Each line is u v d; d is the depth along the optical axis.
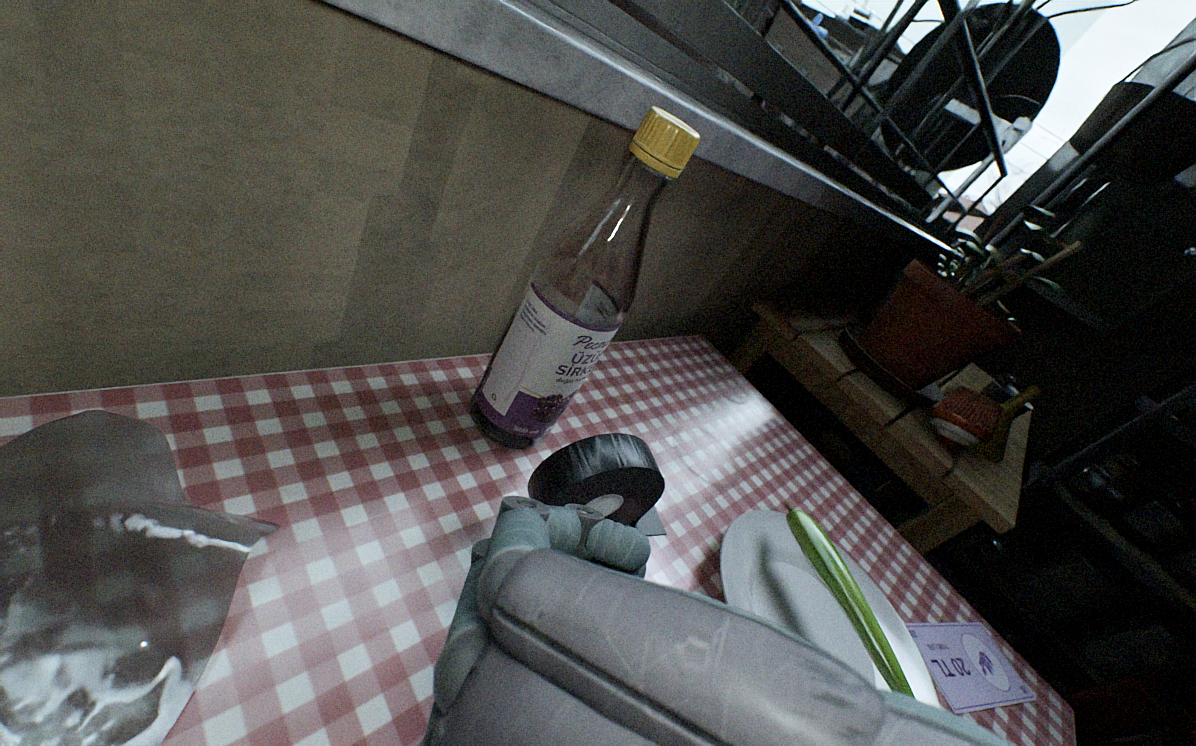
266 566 0.227
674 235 0.507
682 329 0.701
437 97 0.268
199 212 0.242
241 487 0.247
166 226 0.238
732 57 0.487
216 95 0.213
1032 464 2.070
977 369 1.221
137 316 0.260
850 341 0.731
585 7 0.360
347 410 0.311
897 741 0.060
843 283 1.016
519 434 0.340
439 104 0.271
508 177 0.333
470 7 0.218
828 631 0.367
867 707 0.064
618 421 0.441
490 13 0.225
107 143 0.204
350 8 0.194
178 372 0.297
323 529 0.251
